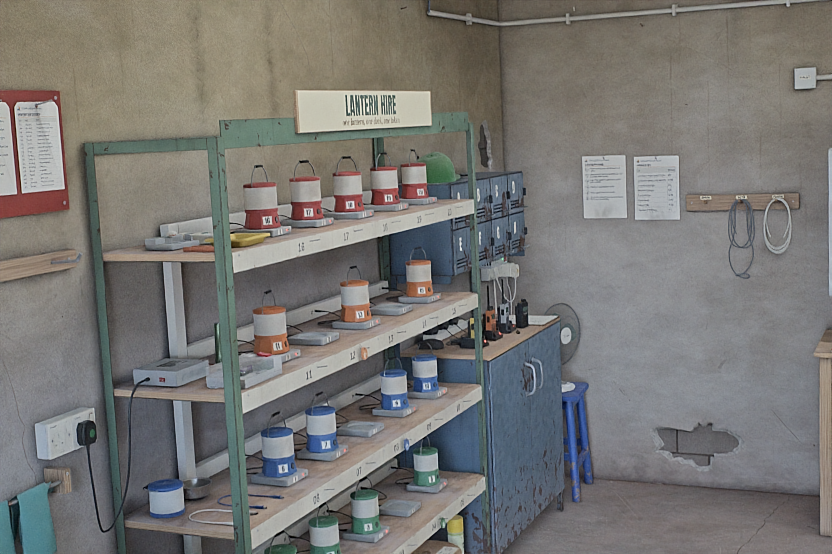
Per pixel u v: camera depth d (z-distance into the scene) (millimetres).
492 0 5699
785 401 5481
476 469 4610
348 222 3611
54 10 2894
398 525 4005
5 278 2719
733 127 5407
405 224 3819
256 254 2990
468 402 4341
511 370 4743
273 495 3228
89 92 3014
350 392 4273
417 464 4356
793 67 5269
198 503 3214
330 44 4198
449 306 4166
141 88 3209
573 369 5872
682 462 5719
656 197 5586
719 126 5430
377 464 3644
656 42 5495
